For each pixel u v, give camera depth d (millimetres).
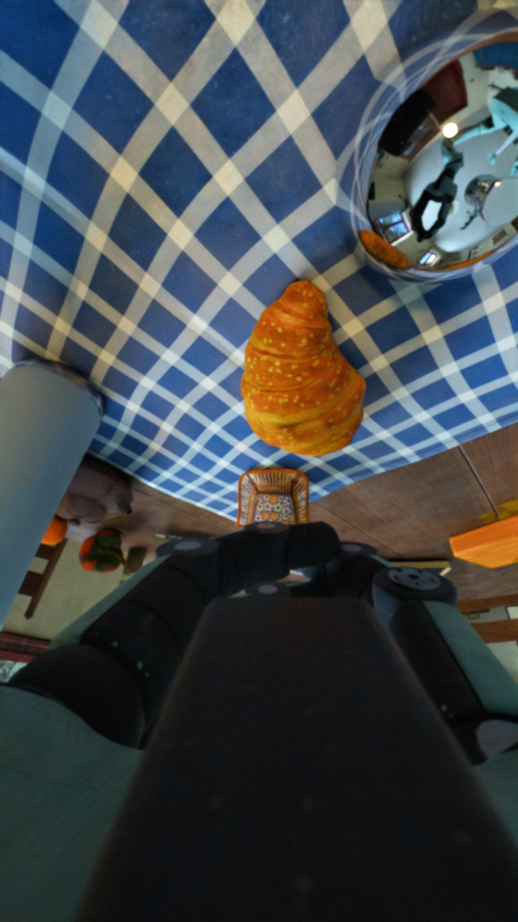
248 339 195
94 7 84
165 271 163
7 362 225
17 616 1233
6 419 173
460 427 243
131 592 68
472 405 223
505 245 105
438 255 110
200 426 271
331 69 94
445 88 76
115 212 140
